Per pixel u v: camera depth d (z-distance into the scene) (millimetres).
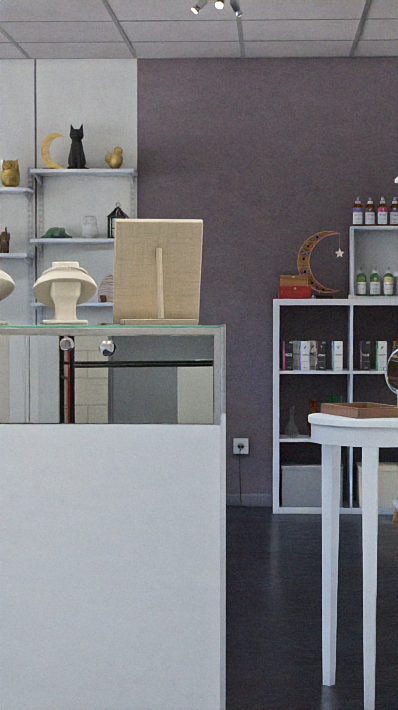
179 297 3577
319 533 7692
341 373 8371
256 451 8712
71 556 3427
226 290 8689
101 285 8636
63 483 3422
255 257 8676
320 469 8401
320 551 7136
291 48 8339
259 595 6065
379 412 4407
